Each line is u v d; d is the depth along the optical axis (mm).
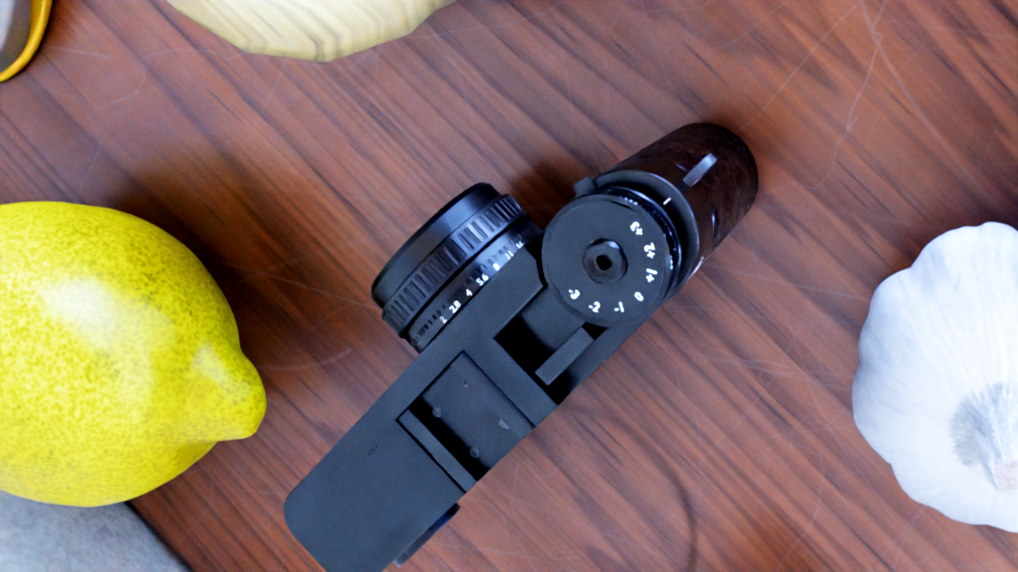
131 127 313
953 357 207
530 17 265
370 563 237
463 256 240
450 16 272
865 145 244
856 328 255
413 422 224
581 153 268
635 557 288
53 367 255
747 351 265
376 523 234
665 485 281
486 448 224
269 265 307
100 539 337
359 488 233
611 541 290
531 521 297
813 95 246
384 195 289
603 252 202
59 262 262
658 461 280
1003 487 194
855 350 256
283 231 303
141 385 262
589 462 287
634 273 201
